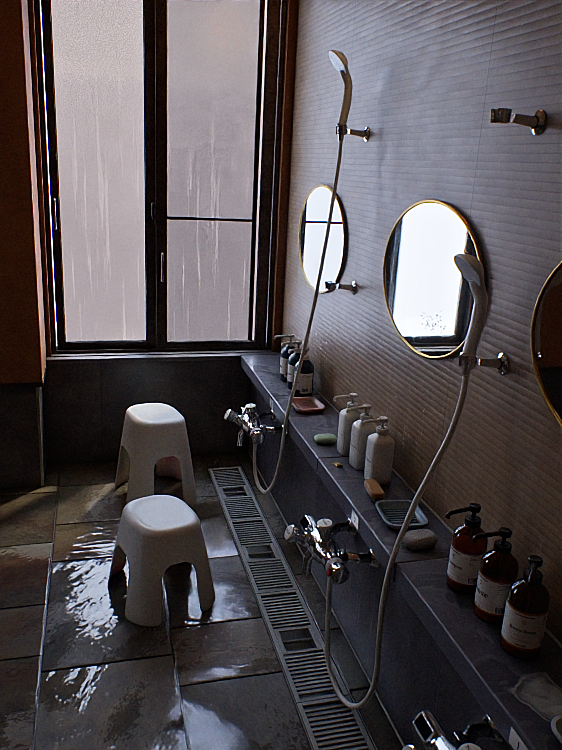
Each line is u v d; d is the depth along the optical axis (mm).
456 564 1488
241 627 2128
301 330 2997
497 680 1249
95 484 3005
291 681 1918
